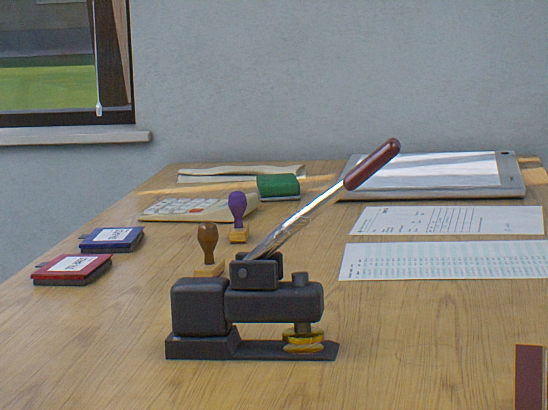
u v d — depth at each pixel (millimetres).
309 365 1266
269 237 1308
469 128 2588
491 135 2580
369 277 1610
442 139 2599
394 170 2306
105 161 2740
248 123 2676
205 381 1233
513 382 1080
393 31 2609
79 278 1644
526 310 1424
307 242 1838
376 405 1141
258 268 1293
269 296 1295
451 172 2252
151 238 1924
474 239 1801
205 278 1336
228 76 2679
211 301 1306
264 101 2667
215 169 2496
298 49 2648
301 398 1170
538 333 1334
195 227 1990
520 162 2461
